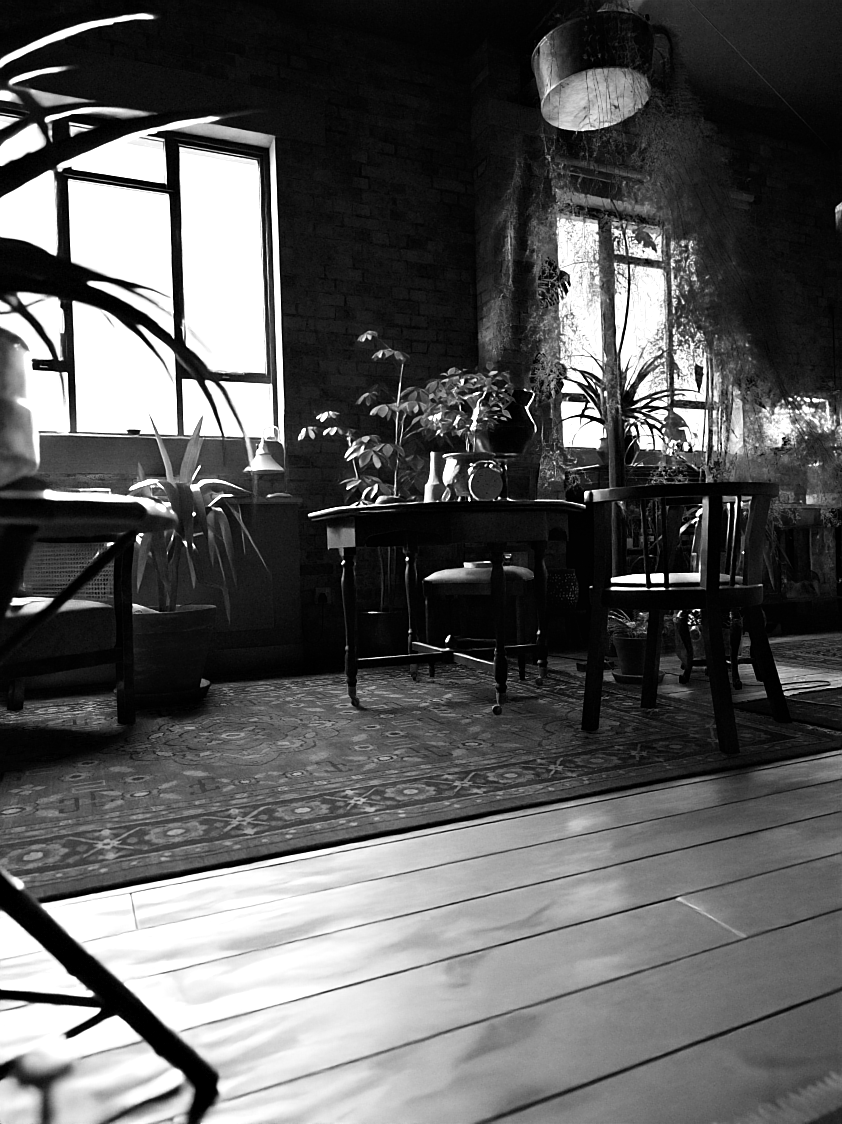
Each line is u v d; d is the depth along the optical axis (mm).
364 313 4443
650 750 2144
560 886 1327
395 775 1986
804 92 5194
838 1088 811
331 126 4366
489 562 3494
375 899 1299
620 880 1344
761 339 3161
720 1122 777
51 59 3772
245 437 736
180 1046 836
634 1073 853
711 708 2654
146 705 3013
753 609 2406
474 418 3097
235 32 4149
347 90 4403
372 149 4467
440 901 1284
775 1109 786
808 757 2058
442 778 1947
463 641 3642
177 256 4148
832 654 3792
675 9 4345
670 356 3208
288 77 4267
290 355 4269
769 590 5092
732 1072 850
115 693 3061
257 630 3979
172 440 4006
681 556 5257
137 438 3937
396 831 1598
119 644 2698
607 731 2378
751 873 1355
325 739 2391
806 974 1036
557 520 2852
